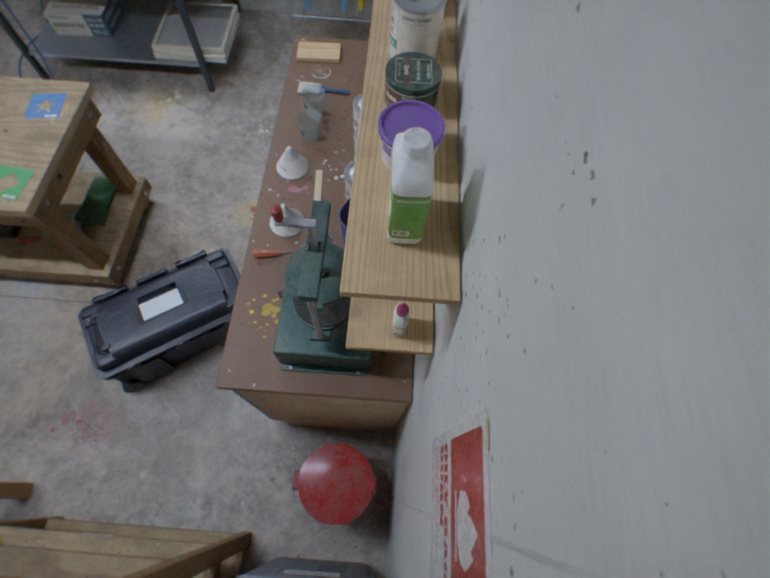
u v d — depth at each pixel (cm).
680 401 19.6
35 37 331.9
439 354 90.9
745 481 15.8
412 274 72.1
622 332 24.6
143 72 321.6
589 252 29.2
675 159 21.1
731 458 16.5
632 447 22.8
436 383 91.9
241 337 143.5
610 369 25.6
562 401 31.6
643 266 23.1
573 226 32.0
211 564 146.4
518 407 40.8
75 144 196.7
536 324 37.9
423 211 65.2
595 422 26.8
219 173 284.7
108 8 297.3
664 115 22.2
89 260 220.3
